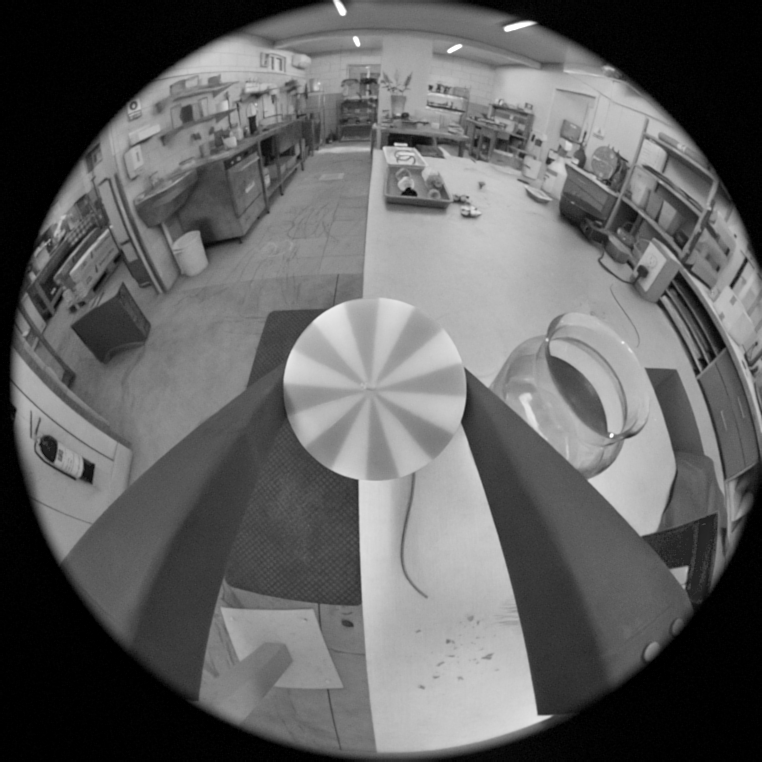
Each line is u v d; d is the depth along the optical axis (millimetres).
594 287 448
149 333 1443
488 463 75
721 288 809
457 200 588
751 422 395
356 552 932
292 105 2953
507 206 610
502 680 128
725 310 607
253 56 1189
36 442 280
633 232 1715
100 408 1097
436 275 404
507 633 163
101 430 775
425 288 386
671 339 407
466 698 118
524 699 104
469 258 439
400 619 176
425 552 212
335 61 2810
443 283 395
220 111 1266
